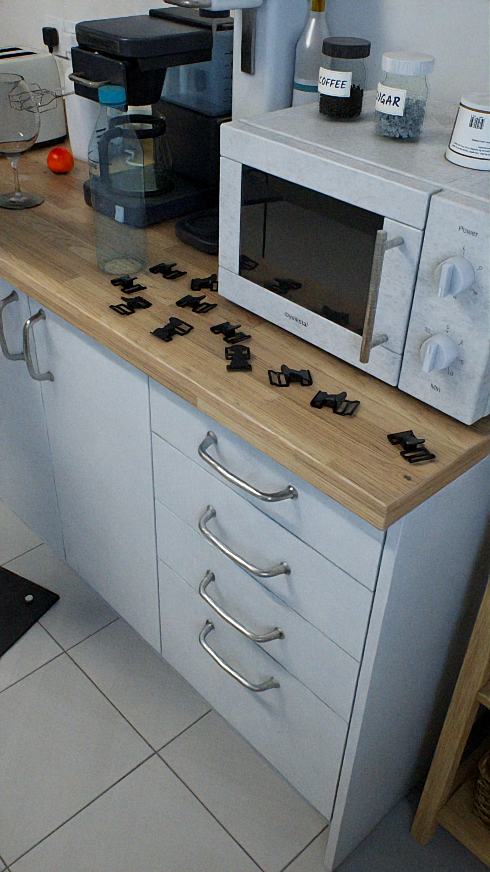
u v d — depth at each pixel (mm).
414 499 892
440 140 1023
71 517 1660
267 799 1513
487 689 1174
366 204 931
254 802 1507
